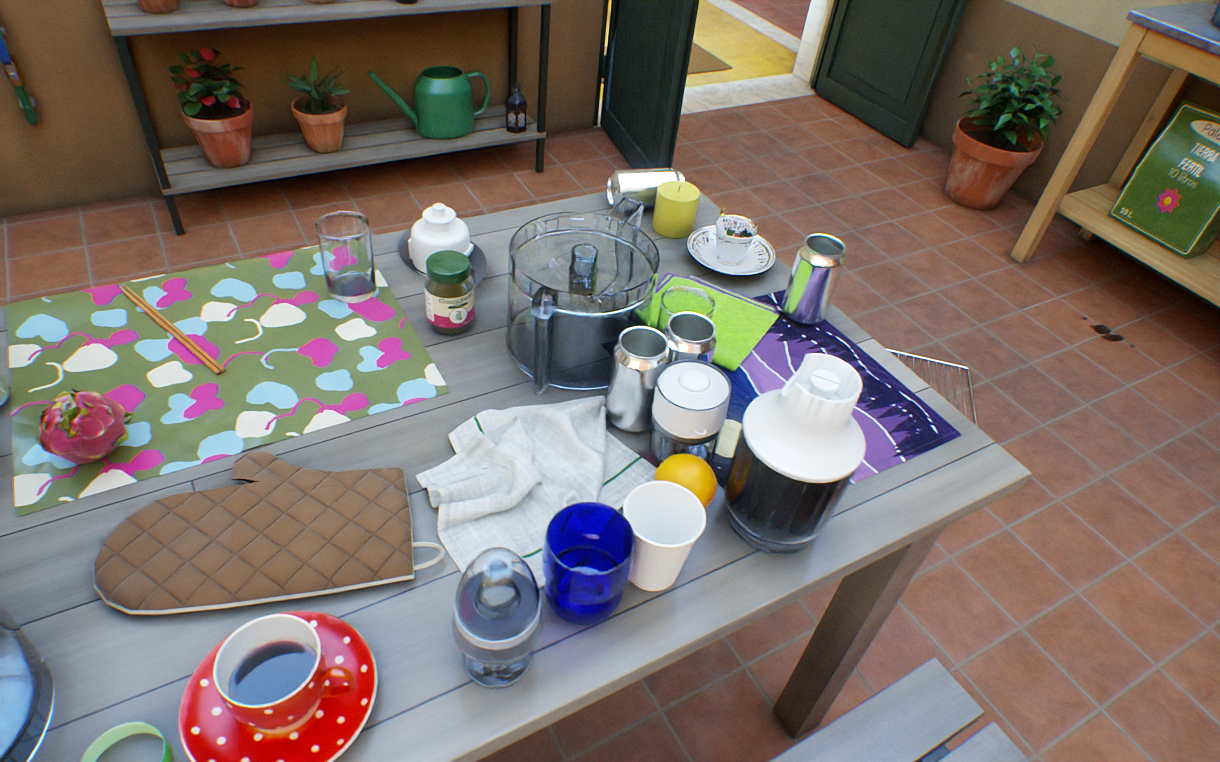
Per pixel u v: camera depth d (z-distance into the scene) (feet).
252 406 3.021
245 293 3.531
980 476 3.141
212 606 2.365
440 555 2.571
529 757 4.563
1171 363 8.053
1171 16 7.464
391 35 8.686
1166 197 8.167
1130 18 7.500
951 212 9.998
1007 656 5.359
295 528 2.553
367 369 3.246
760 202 9.703
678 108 8.719
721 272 4.022
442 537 2.665
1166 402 7.573
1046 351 7.995
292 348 3.296
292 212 8.521
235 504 2.593
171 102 8.032
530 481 2.753
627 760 4.604
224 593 2.377
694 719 4.824
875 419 3.324
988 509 6.331
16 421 2.864
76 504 2.632
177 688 2.218
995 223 9.897
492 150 10.019
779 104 12.028
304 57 8.386
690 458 2.783
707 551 2.742
